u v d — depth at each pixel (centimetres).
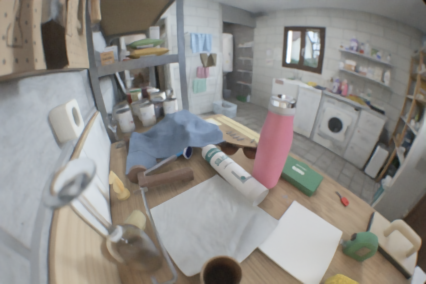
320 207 26.5
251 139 53.7
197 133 46.8
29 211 5.9
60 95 18.7
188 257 20.1
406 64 55.8
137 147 46.1
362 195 107.5
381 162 107.8
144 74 636.1
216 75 294.9
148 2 48.2
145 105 67.2
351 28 115.2
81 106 30.9
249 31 301.9
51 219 9.1
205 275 15.6
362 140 130.6
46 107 13.5
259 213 27.2
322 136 194.7
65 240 8.7
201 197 31.9
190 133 45.3
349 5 86.6
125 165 41.3
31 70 6.9
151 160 41.2
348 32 123.8
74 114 20.5
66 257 7.2
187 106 70.9
